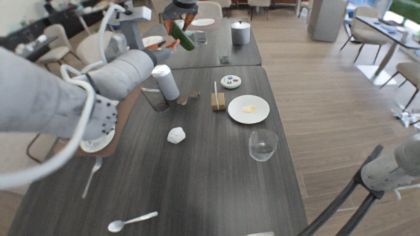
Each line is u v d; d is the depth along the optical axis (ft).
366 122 4.594
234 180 1.349
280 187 1.292
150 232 0.977
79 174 1.268
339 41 9.158
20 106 0.233
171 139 1.585
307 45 8.519
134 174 1.343
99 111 0.557
